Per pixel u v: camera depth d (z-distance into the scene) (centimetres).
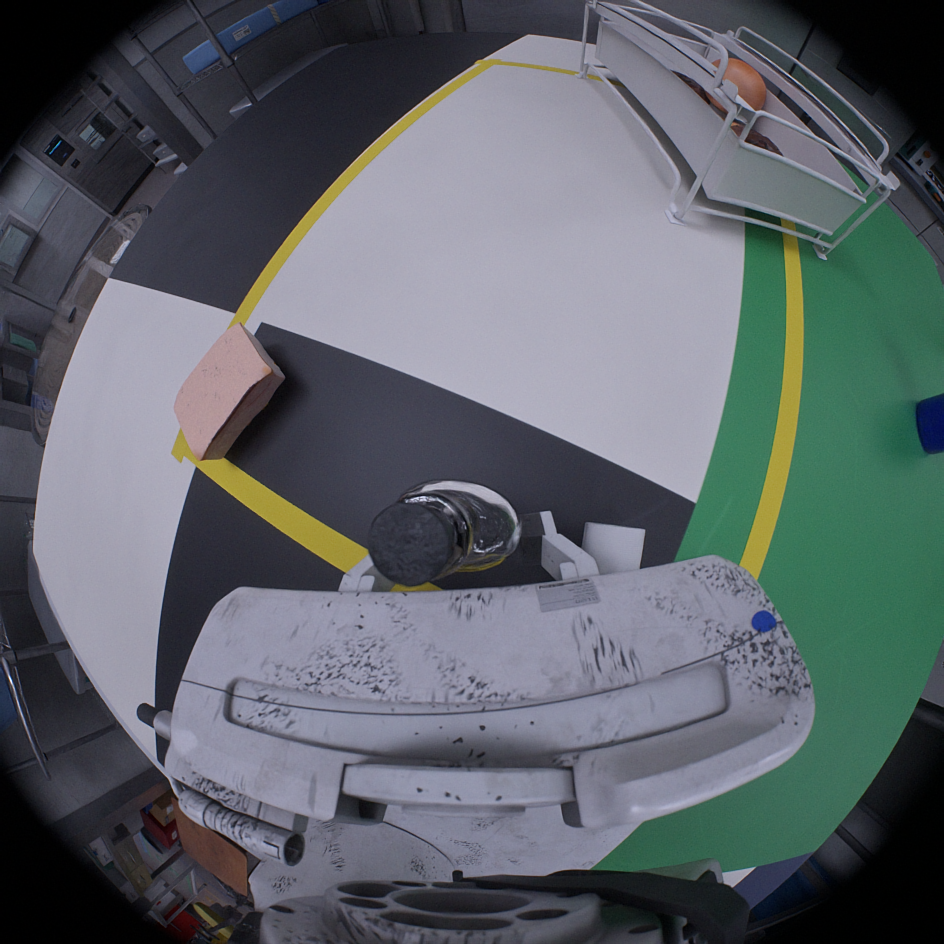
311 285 22.5
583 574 10.9
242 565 20.4
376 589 11.9
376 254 22.1
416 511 5.7
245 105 60.8
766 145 12.9
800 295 18.2
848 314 17.4
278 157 26.5
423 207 22.3
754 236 19.2
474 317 20.6
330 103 27.7
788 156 14.9
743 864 11.3
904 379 15.7
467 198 22.0
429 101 25.0
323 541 19.9
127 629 21.4
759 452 17.6
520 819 14.6
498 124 23.2
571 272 20.3
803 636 15.5
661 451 18.4
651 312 19.4
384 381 20.7
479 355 20.3
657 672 6.8
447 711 7.0
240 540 20.7
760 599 7.3
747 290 18.8
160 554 21.6
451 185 22.4
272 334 22.3
